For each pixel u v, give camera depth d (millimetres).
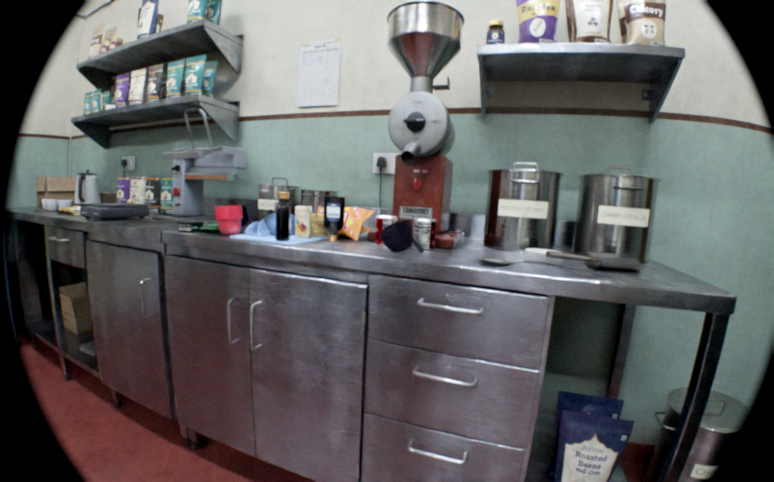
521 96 1248
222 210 1003
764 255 1018
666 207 1127
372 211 1232
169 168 1865
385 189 1459
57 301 1441
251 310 915
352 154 1491
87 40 2086
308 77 1515
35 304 1699
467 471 805
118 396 1373
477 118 1308
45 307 1765
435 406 814
